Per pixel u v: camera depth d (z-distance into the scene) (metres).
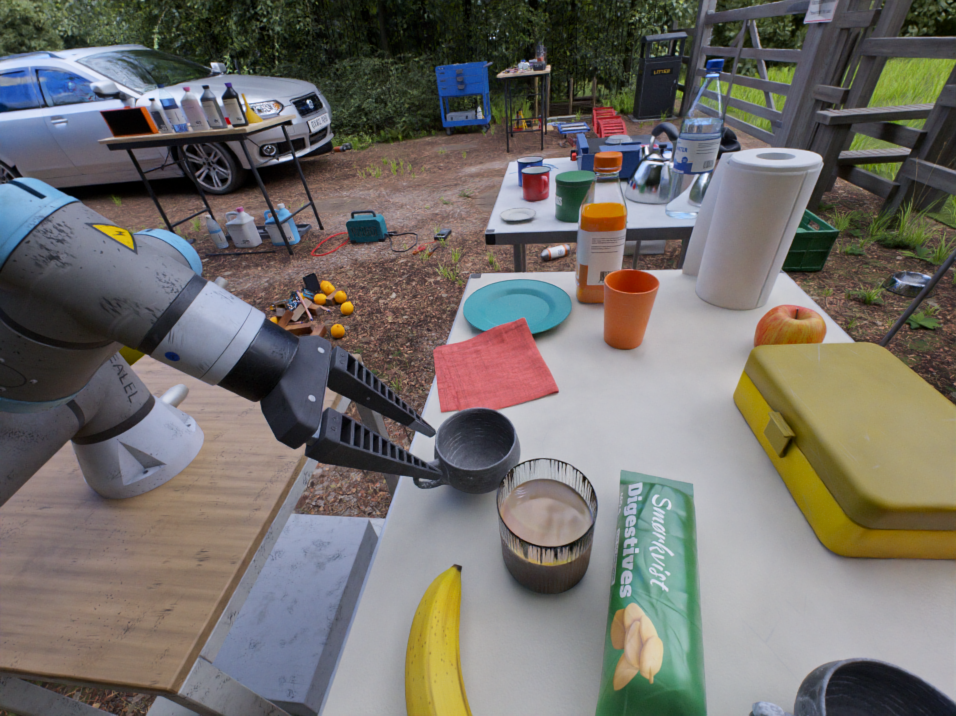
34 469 0.379
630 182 1.123
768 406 0.427
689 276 0.762
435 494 0.432
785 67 9.498
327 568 0.832
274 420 0.285
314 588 0.802
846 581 0.333
